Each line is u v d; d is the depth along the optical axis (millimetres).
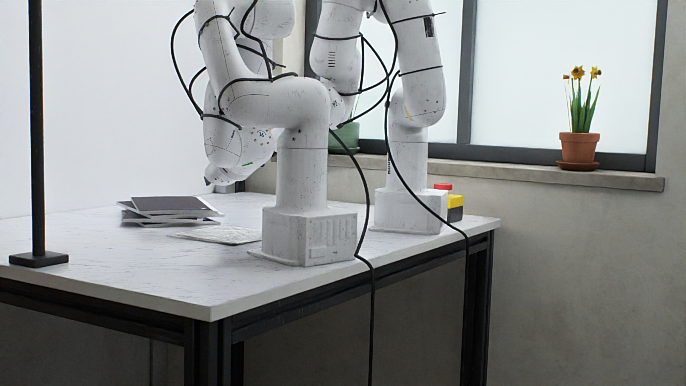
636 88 1784
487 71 1958
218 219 1649
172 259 1229
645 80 1773
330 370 2124
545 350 1816
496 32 1938
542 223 1795
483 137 1978
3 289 1192
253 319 1064
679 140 1633
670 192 1651
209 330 975
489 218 1782
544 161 1882
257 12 1314
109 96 1778
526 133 1921
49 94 1642
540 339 1820
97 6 1728
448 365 1945
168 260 1221
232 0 1293
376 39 2108
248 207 1845
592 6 1818
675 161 1641
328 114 1254
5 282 1173
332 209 1288
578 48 1841
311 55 1511
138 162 1870
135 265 1178
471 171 1850
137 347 2113
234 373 2165
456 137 2015
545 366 1819
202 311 964
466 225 1668
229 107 1193
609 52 1807
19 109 1585
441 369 1955
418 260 1485
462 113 1978
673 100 1633
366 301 2049
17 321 1786
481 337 1780
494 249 1859
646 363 1704
